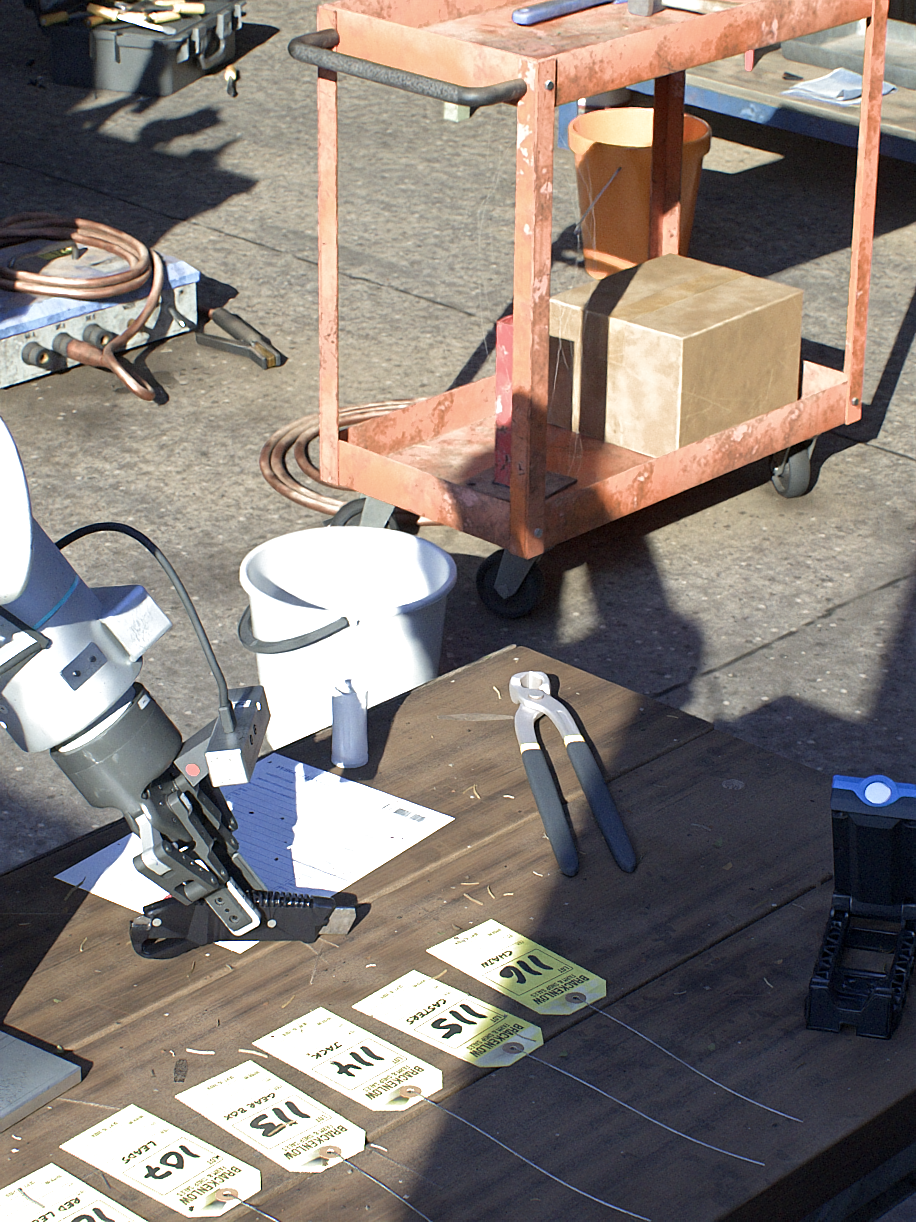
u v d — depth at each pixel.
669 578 4.790
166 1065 2.036
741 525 4.975
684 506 5.040
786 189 6.547
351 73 4.322
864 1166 2.008
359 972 2.142
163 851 2.069
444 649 4.554
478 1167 1.940
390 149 6.753
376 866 2.270
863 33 6.792
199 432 5.287
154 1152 1.946
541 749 2.438
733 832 2.326
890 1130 2.019
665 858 2.289
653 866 2.278
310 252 6.133
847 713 4.393
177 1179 1.921
